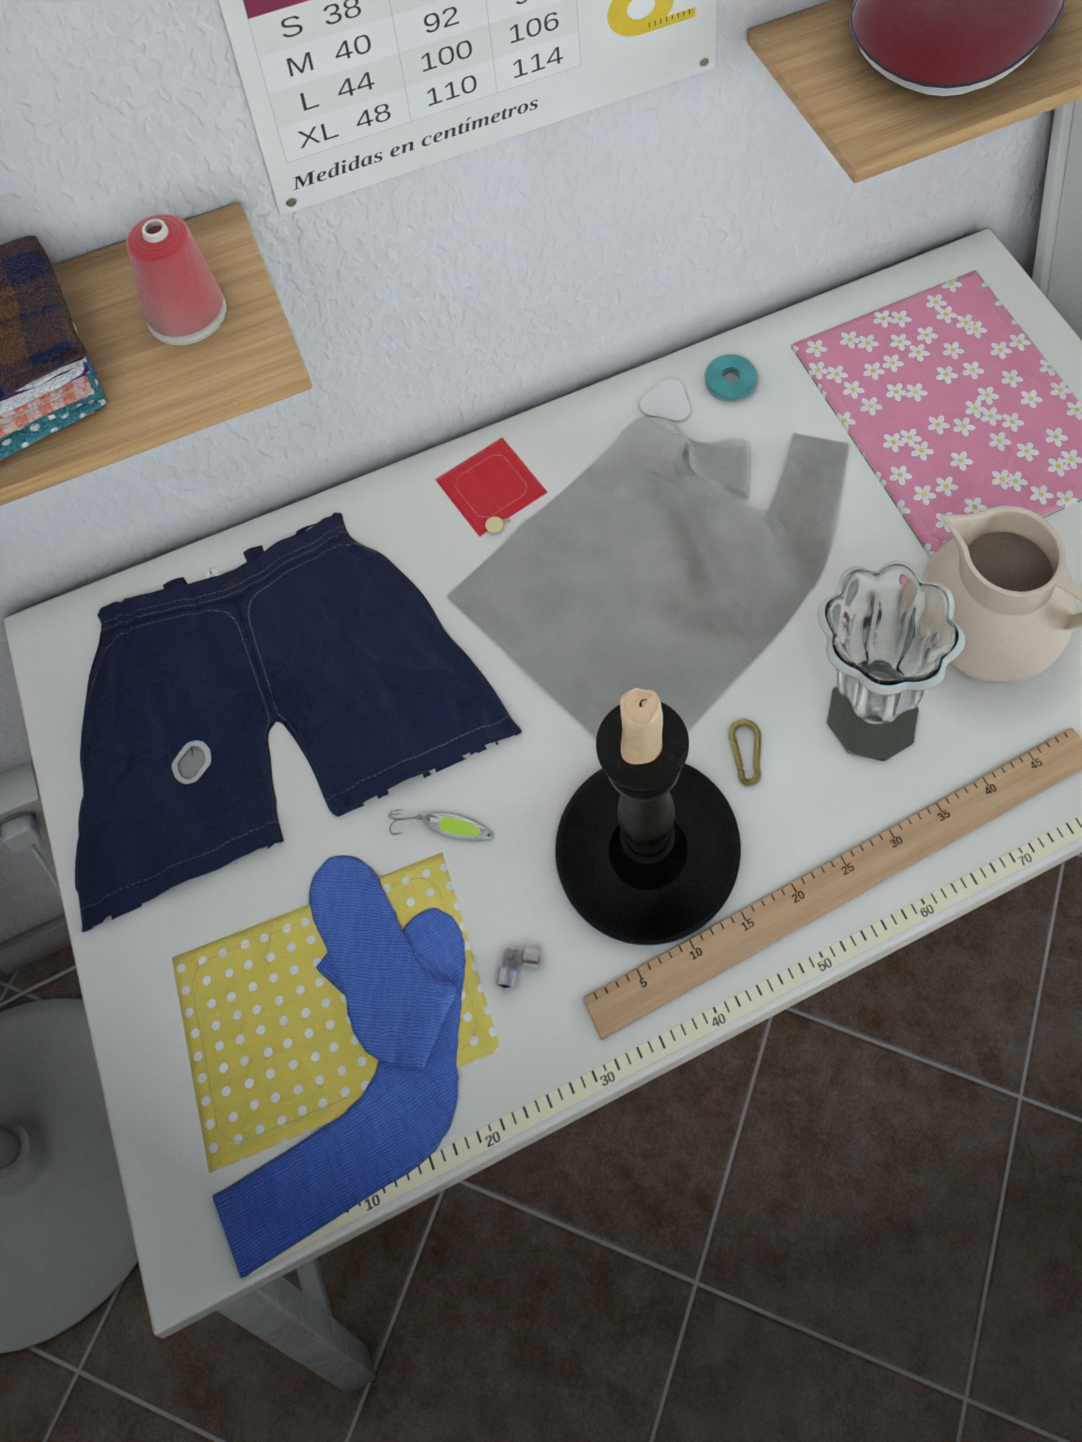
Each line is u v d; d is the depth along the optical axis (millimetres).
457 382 1644
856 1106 1965
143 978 1337
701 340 1790
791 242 1734
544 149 1456
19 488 1155
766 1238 1876
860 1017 2033
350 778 1440
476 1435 1759
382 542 1608
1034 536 1438
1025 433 1668
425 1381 1792
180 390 1204
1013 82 1405
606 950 1343
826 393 1707
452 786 1439
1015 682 1493
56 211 1256
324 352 1518
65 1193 1893
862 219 1764
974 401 1696
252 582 1572
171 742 1466
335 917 1359
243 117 1273
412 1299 1844
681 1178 1918
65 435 1179
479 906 1369
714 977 1326
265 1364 1806
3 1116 1947
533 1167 1930
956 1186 1906
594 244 1585
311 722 1473
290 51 1246
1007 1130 1944
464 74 1345
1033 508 1607
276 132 1298
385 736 1462
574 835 1402
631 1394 1780
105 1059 1296
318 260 1426
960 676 1498
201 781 1444
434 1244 1879
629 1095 1979
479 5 1299
